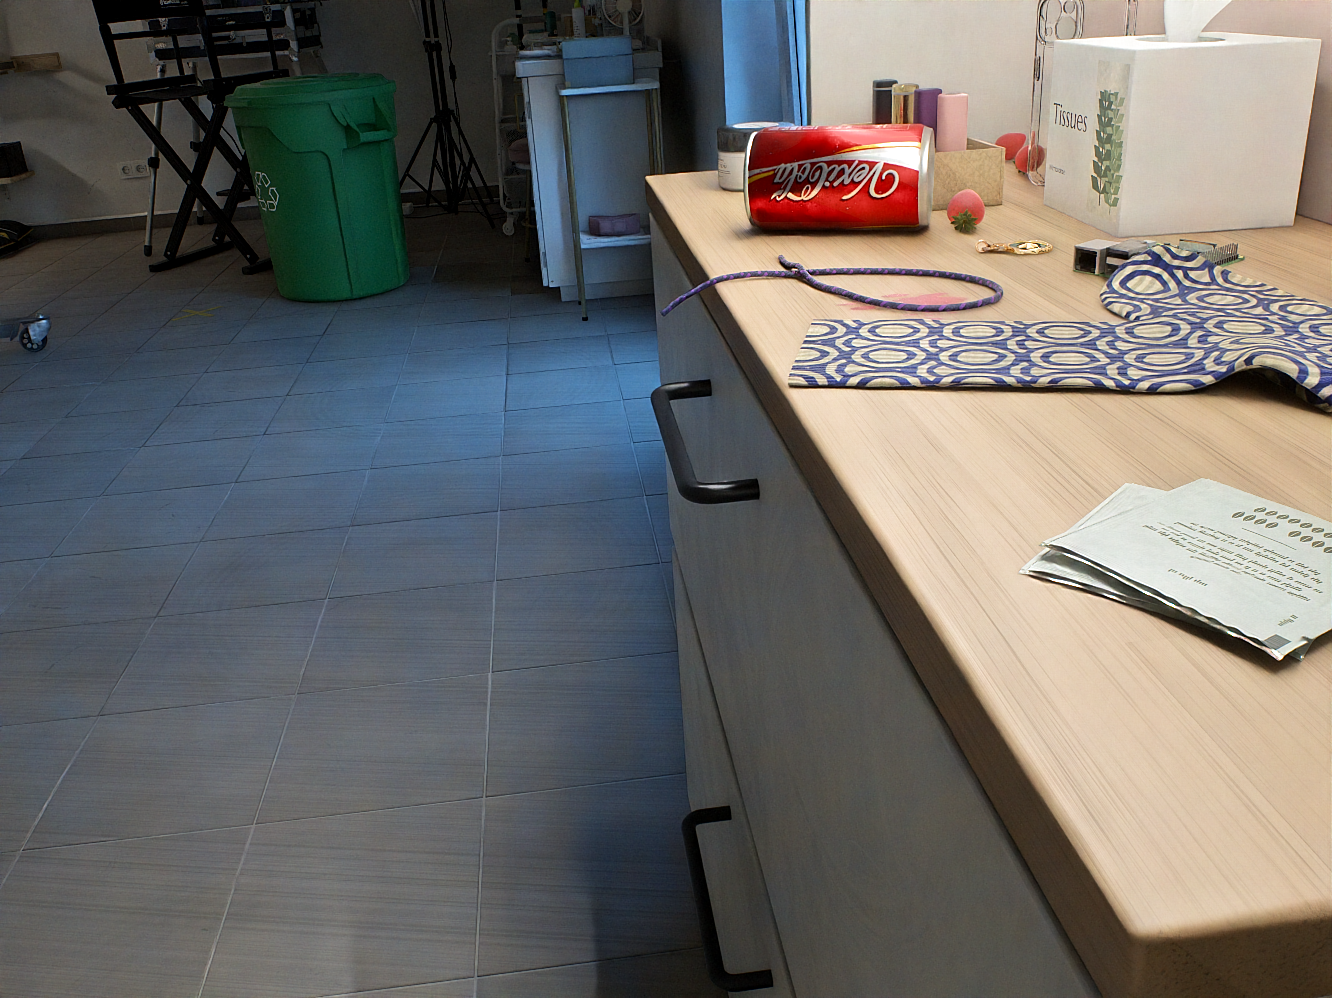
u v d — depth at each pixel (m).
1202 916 0.198
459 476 2.461
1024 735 0.248
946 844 0.305
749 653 0.657
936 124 0.834
